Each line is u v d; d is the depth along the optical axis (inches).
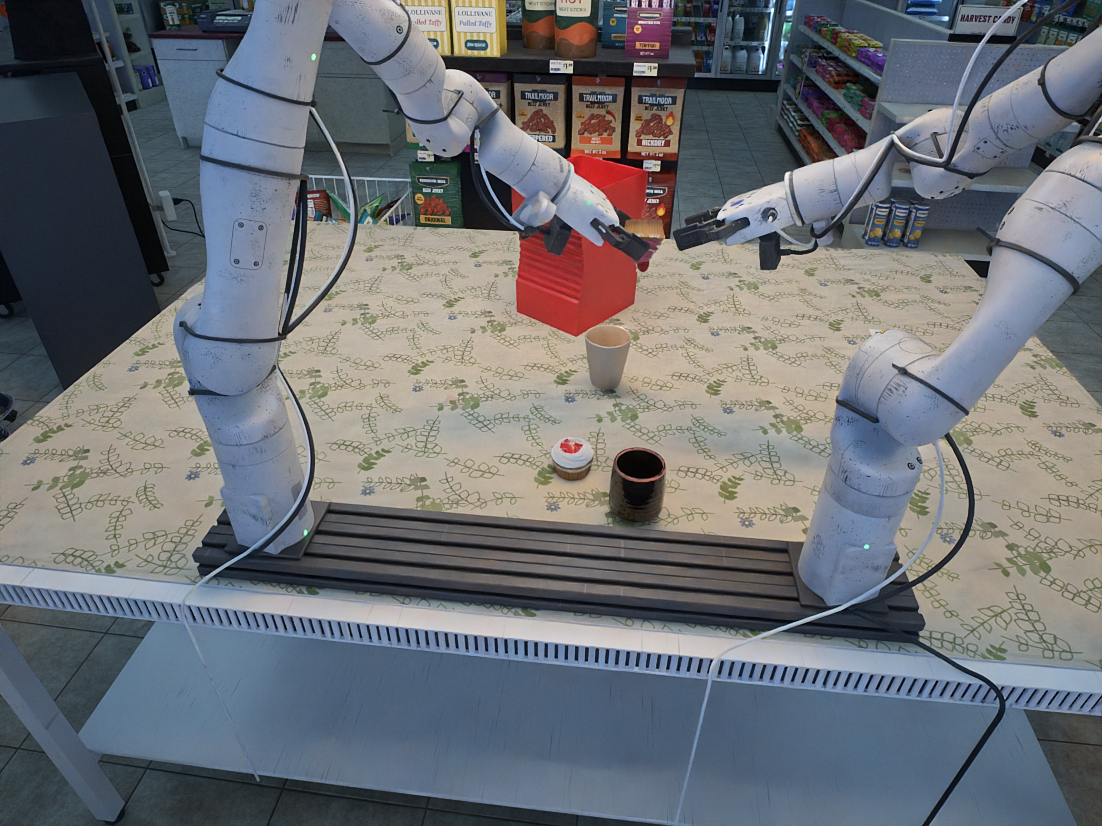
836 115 187.52
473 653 34.35
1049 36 217.47
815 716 54.82
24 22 110.95
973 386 25.50
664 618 33.81
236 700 55.47
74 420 47.12
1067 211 23.47
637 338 57.14
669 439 46.01
